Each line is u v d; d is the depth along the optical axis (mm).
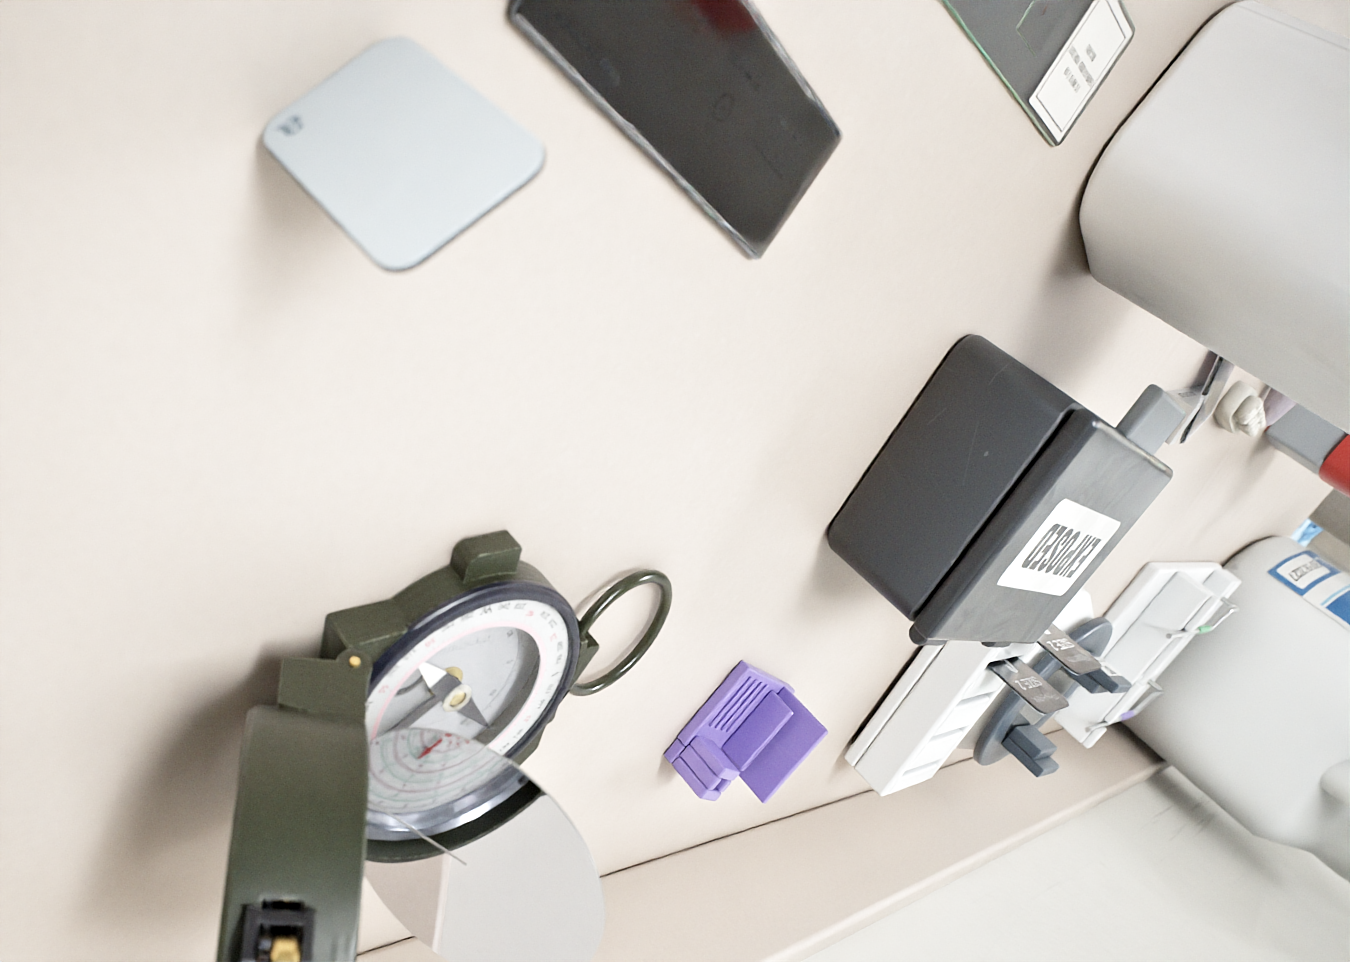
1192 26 235
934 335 253
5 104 106
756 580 278
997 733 469
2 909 181
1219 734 669
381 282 147
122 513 145
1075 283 282
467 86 116
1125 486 281
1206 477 503
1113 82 230
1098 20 210
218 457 149
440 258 150
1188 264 236
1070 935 505
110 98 111
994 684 405
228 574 164
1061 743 663
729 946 347
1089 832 616
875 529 272
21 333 121
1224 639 660
